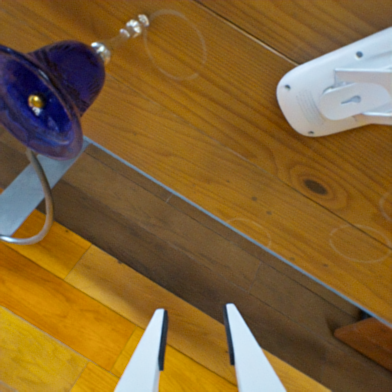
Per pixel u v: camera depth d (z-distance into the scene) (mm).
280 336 1834
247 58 351
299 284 2037
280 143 407
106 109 495
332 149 383
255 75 361
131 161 556
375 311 557
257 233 546
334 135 370
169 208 2021
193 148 475
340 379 1818
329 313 2001
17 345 1448
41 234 807
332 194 427
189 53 376
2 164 1832
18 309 1516
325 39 309
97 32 408
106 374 1495
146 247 1851
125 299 1681
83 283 1657
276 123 390
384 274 488
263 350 1768
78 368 1475
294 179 436
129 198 1971
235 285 1903
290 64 337
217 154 464
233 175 479
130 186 2013
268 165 439
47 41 452
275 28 320
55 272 1641
